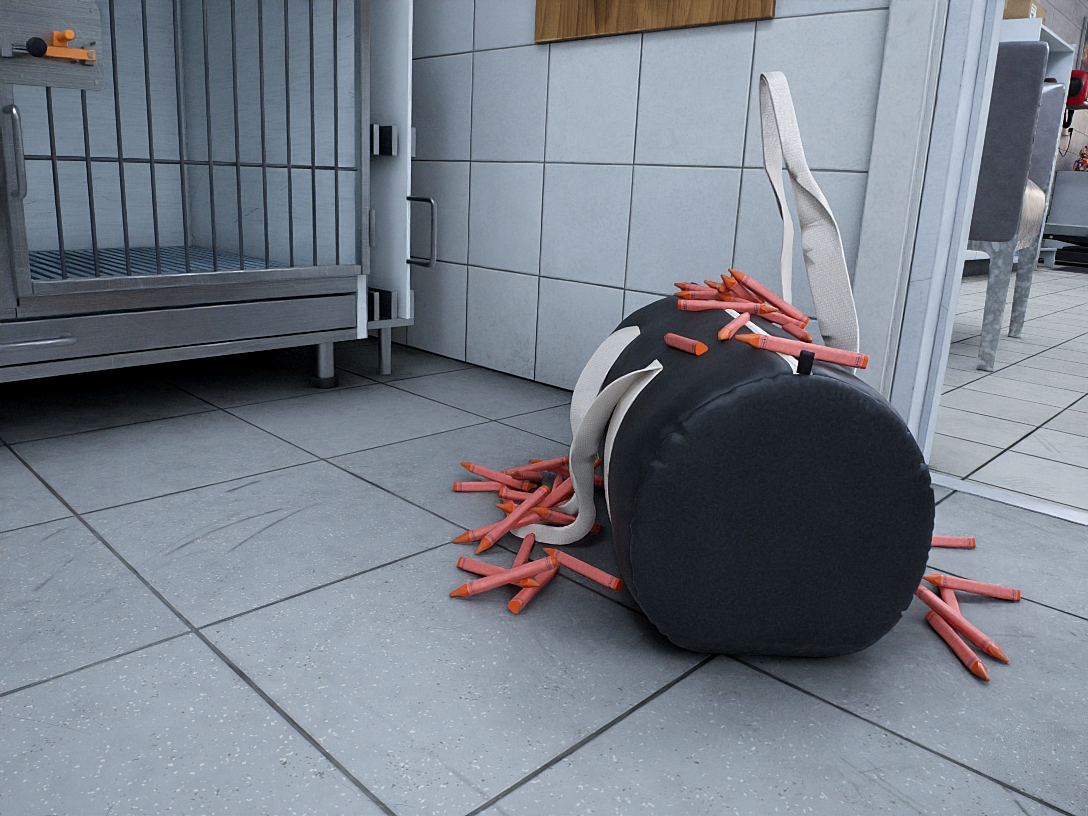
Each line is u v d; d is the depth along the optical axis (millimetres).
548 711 579
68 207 1627
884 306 1045
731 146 1174
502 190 1520
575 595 747
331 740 537
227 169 1649
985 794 508
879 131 1011
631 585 648
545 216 1454
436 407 1344
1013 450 1254
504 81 1470
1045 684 631
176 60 1075
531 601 733
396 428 1221
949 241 1025
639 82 1267
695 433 592
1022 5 4422
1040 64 1669
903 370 1054
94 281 1061
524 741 546
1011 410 1506
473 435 1205
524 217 1491
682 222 1255
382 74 1413
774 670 641
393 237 1465
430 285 1717
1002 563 849
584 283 1416
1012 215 1759
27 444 1073
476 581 732
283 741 533
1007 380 1772
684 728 566
